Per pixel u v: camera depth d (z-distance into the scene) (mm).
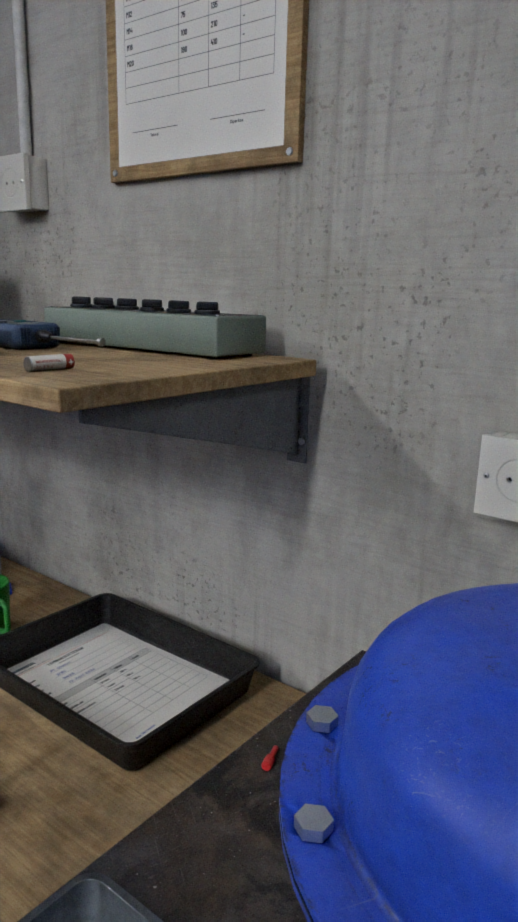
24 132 1098
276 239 856
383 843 227
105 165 1021
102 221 1048
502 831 194
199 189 918
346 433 845
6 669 902
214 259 924
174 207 951
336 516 877
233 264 906
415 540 812
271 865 544
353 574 878
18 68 1075
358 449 838
